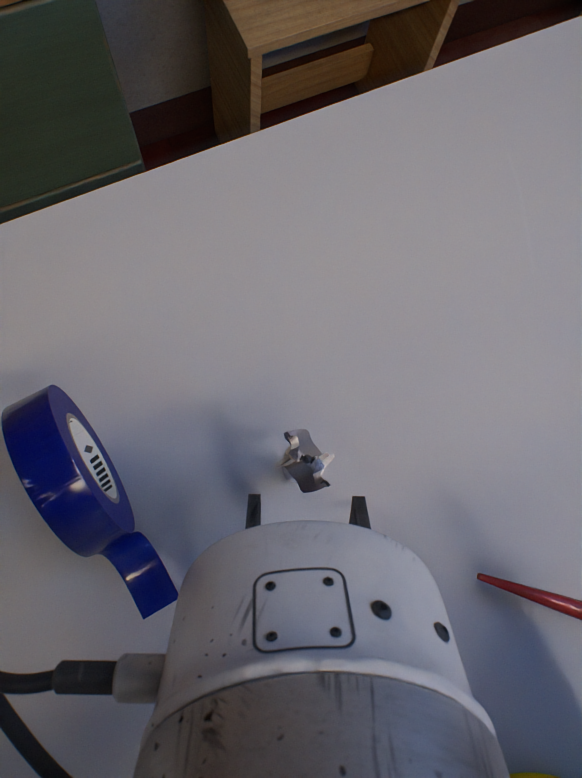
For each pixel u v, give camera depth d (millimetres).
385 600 131
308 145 293
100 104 438
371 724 91
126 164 522
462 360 271
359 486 254
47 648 229
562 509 258
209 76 1138
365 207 287
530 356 274
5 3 335
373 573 137
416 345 271
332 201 286
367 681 98
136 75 1056
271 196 284
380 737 90
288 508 249
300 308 271
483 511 255
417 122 301
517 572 250
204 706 100
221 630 125
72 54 387
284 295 272
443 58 1359
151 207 278
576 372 274
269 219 281
